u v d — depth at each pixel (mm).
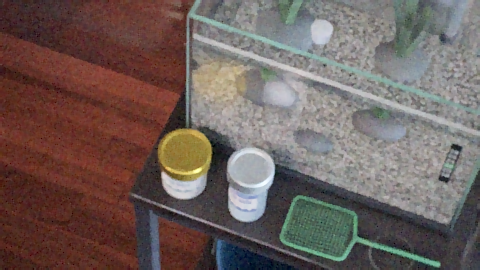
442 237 1206
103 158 2060
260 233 1197
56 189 2016
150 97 2146
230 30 1057
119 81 2164
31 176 2029
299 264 1196
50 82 2154
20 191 2009
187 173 1159
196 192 1210
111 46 2213
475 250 1468
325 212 1216
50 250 1944
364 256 1187
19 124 2094
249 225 1202
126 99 2140
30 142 2072
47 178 2028
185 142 1181
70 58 2190
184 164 1165
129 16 2261
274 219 1208
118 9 2270
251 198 1156
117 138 2087
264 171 1139
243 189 1135
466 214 1224
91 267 1929
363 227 1208
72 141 2078
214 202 1216
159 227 1982
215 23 1060
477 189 1244
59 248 1947
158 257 1377
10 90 2138
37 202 1998
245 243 1205
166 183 1202
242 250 1694
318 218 1211
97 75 2170
